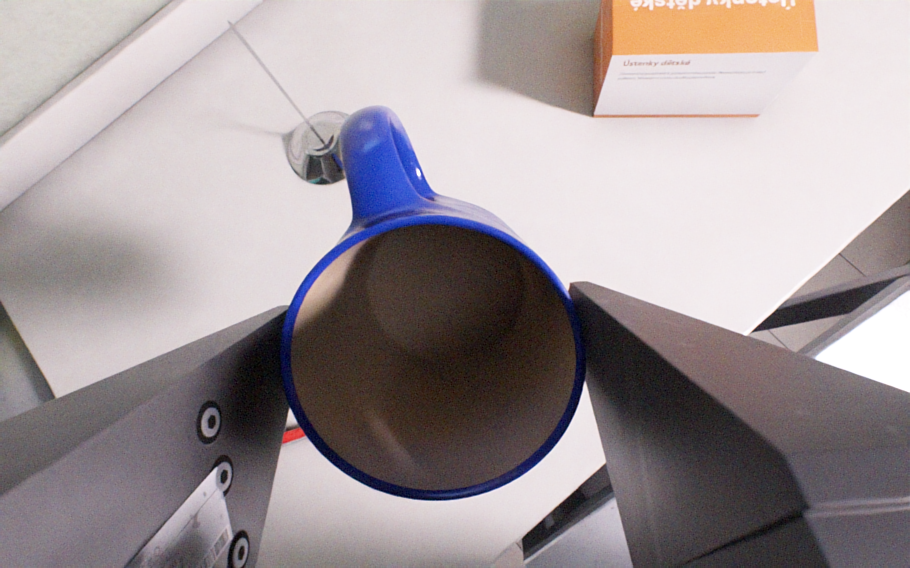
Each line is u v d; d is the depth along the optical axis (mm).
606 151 423
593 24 451
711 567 61
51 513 53
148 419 70
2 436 62
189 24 467
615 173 418
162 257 453
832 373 60
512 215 421
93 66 446
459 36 465
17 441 60
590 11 454
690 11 348
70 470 56
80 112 462
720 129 415
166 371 83
